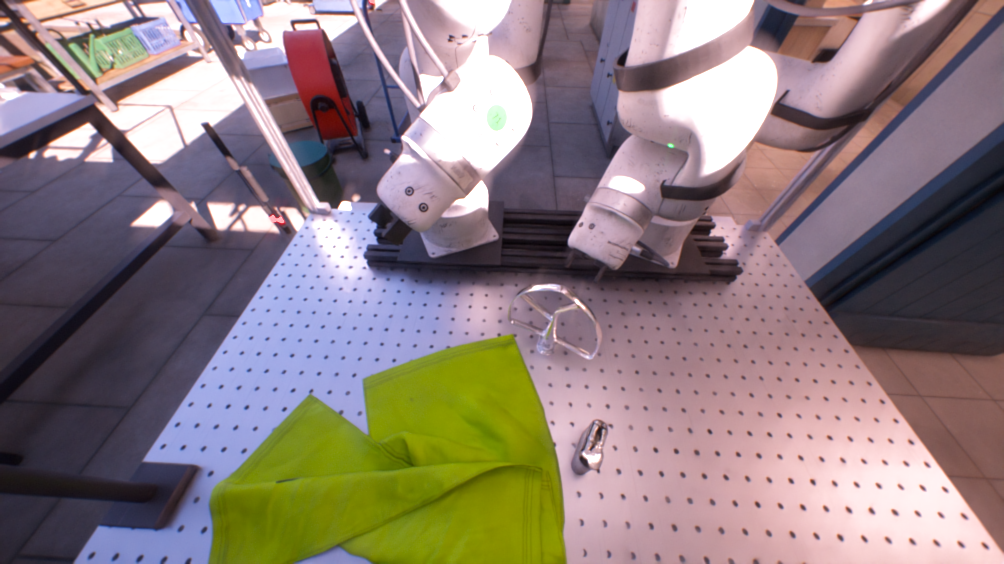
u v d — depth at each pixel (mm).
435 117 252
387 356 452
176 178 2220
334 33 4607
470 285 536
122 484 307
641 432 391
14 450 1131
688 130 265
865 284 1137
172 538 322
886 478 363
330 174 1889
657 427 395
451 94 249
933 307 1185
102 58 2954
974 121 783
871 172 1002
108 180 2195
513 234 574
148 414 1215
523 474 344
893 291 1137
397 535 315
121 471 1094
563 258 545
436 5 218
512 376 433
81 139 2553
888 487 357
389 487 337
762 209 2075
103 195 2086
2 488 233
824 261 1138
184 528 327
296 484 339
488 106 248
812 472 366
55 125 1164
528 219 607
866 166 1017
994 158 770
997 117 746
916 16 207
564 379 433
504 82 248
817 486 357
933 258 1003
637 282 545
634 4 1927
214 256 1747
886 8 207
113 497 301
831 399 420
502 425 379
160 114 2857
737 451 379
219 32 415
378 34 4601
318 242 598
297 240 601
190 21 3742
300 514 323
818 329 489
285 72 2420
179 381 1298
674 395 421
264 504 327
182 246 1794
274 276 544
